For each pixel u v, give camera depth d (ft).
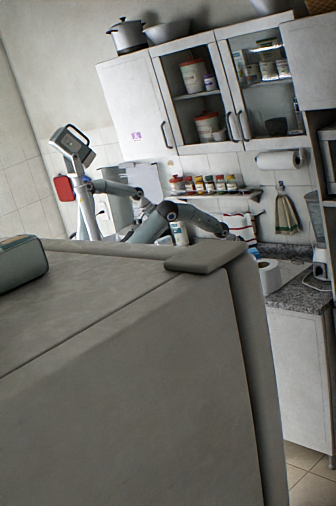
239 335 2.228
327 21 5.197
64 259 2.806
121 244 2.752
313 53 5.556
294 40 5.660
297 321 7.524
